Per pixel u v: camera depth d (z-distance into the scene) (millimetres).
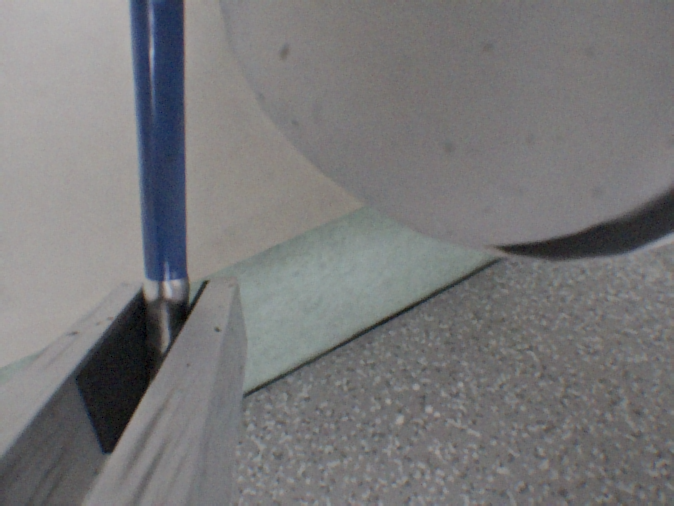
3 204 150
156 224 83
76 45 134
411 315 308
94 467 77
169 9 74
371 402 268
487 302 310
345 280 268
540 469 233
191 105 162
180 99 80
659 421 243
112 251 181
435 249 295
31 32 127
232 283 97
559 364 273
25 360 191
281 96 51
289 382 282
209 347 76
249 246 215
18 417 63
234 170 187
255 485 241
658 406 249
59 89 139
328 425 261
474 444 245
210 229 199
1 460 56
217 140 175
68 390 71
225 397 75
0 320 175
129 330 88
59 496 67
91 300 190
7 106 134
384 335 299
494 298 311
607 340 281
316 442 254
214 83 161
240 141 180
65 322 190
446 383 272
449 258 311
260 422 266
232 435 78
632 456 233
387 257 275
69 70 137
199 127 168
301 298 258
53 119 143
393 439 252
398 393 270
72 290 183
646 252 326
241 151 183
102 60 140
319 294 264
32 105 138
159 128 79
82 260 177
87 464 75
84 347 78
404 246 277
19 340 184
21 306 176
